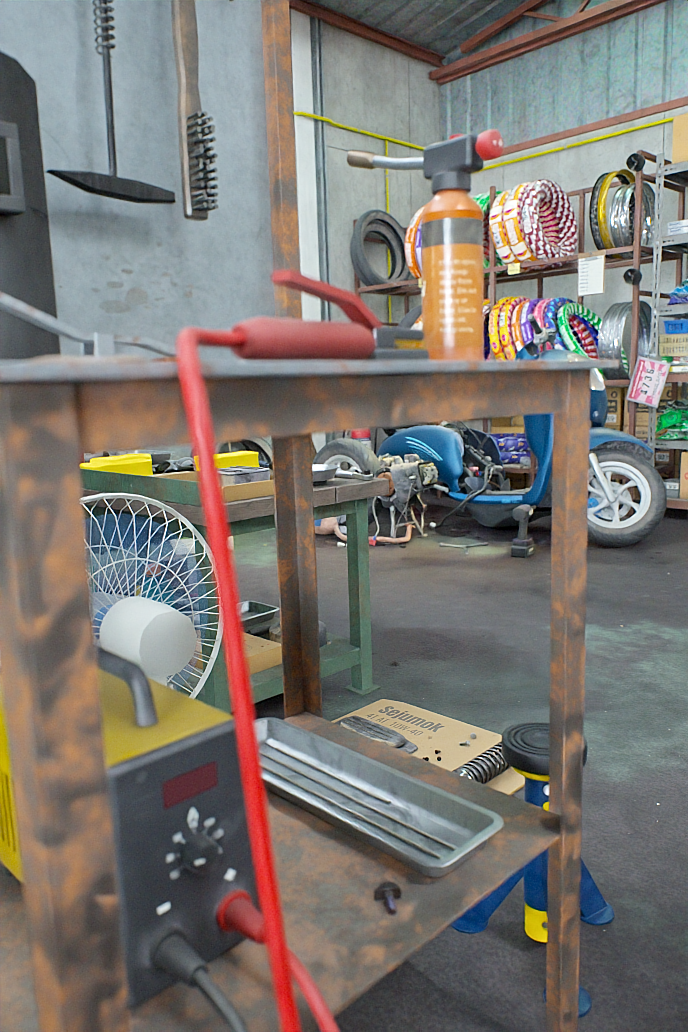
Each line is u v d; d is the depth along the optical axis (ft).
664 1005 3.266
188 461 7.523
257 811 1.495
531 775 3.386
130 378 1.434
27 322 2.534
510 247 15.301
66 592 1.388
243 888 2.223
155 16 3.052
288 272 1.833
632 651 7.460
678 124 13.184
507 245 15.278
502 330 15.313
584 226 16.166
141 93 3.043
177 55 2.978
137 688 2.154
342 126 17.925
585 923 3.772
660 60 16.267
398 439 14.999
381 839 2.598
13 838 2.469
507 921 3.804
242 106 3.368
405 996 3.360
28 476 1.321
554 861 2.935
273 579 10.713
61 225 2.878
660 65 16.280
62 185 2.866
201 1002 2.061
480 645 7.771
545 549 12.018
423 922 2.338
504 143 19.107
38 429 1.325
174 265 3.216
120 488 6.022
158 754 1.988
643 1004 3.275
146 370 1.381
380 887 2.438
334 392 1.805
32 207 2.542
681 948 3.587
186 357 1.400
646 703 6.270
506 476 18.708
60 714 1.403
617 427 16.579
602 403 12.415
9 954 2.262
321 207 17.731
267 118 3.454
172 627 3.956
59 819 1.421
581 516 2.620
